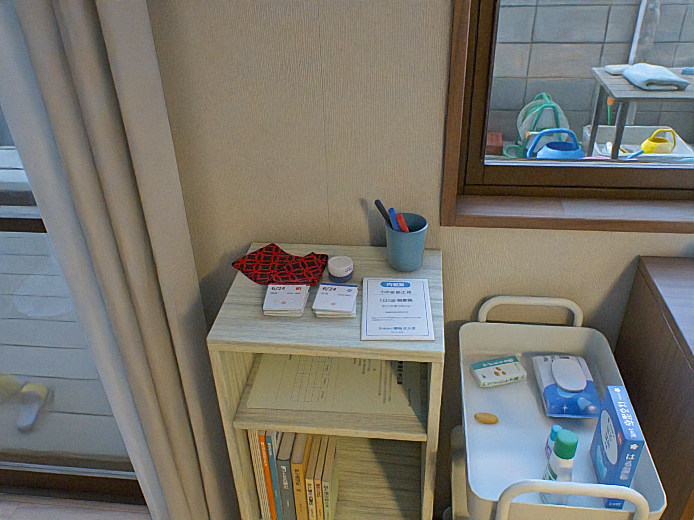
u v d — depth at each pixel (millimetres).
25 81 956
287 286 1013
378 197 1103
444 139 1030
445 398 1349
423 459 1166
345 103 1016
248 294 1025
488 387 1132
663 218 1058
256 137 1068
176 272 1105
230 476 1477
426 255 1111
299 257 1114
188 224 1181
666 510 940
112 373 1267
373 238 1150
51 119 935
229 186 1126
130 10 867
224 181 1122
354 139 1049
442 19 929
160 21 979
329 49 972
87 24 883
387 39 954
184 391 1258
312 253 1100
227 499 1490
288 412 1040
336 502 1271
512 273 1156
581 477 961
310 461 1182
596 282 1146
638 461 941
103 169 987
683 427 892
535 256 1131
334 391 1076
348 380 1098
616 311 1175
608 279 1139
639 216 1067
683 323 927
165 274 1095
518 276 1158
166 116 980
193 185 1134
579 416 1038
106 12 858
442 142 1033
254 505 1196
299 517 1211
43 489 1752
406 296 999
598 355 1158
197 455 1444
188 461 1396
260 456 1131
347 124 1036
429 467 1030
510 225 1089
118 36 876
